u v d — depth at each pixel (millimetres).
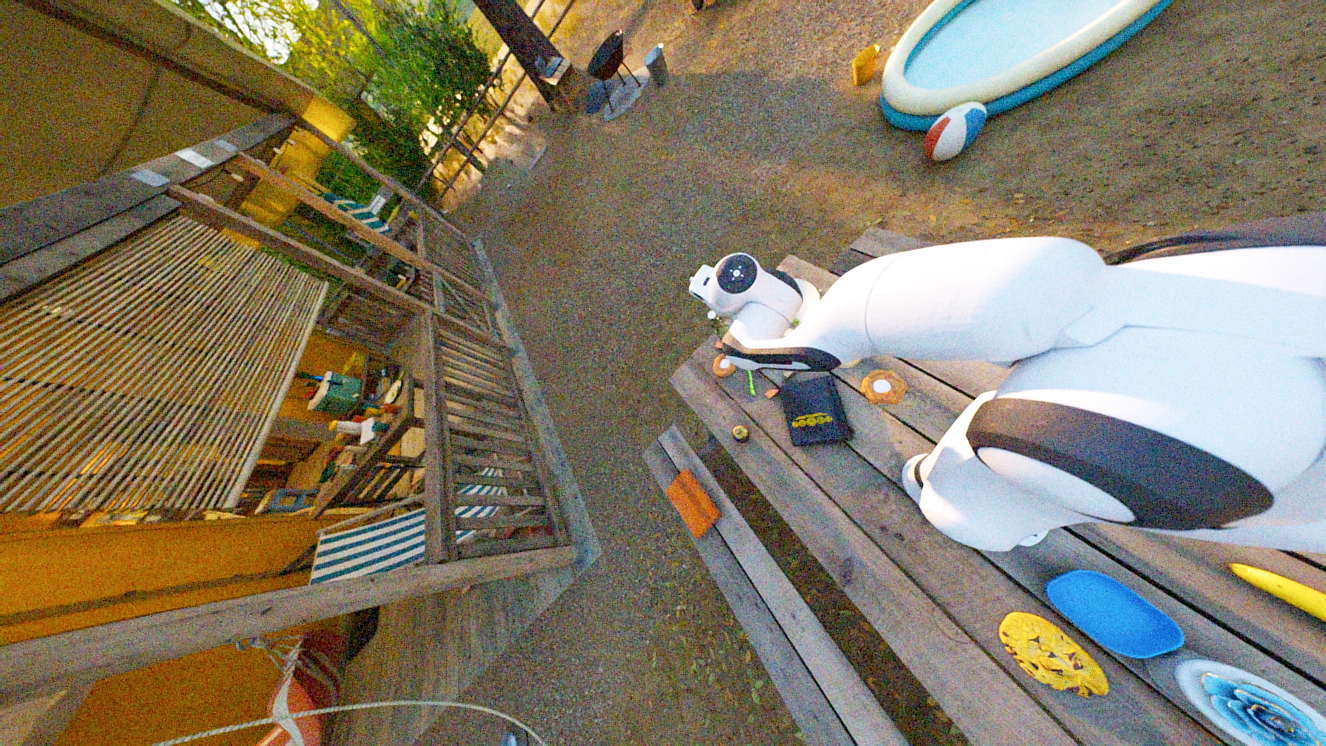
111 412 1164
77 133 3186
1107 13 1471
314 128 4314
